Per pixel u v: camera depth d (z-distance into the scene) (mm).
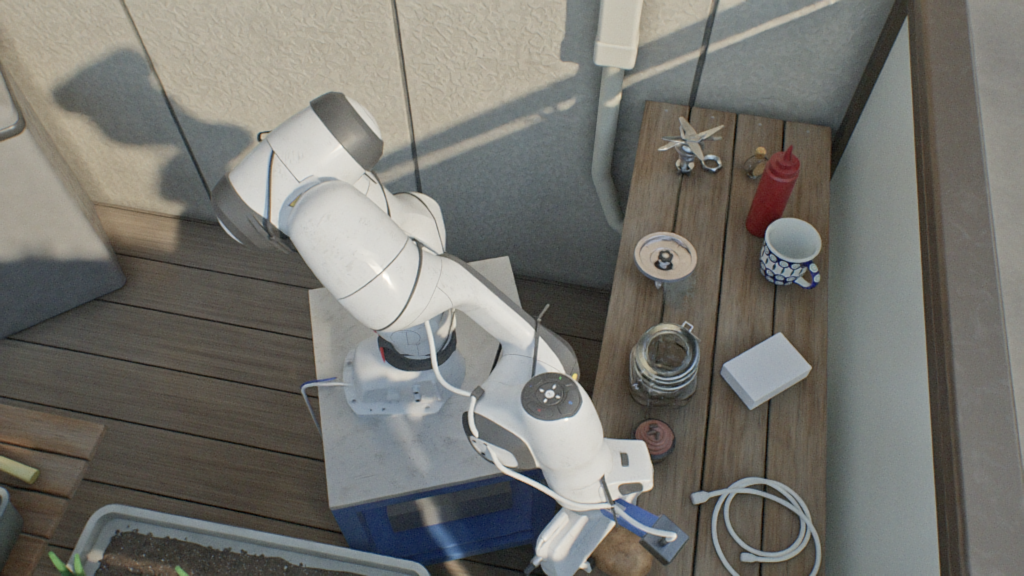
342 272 958
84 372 2223
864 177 1534
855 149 1634
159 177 2367
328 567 1069
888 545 1107
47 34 1992
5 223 2010
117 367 2231
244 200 998
